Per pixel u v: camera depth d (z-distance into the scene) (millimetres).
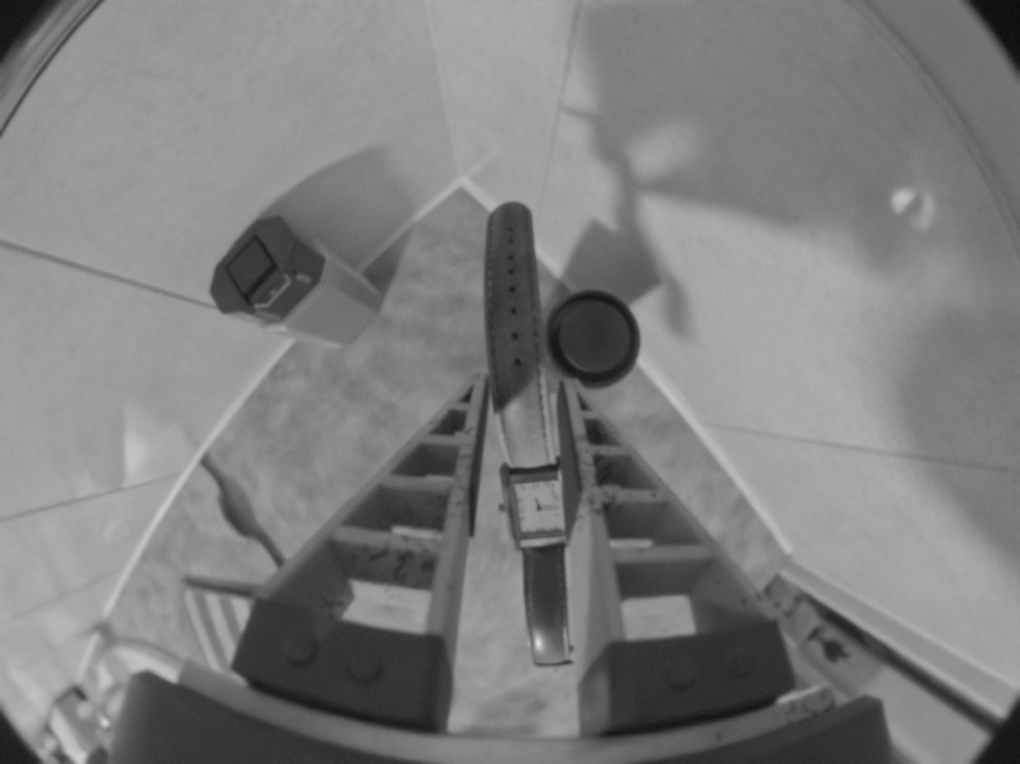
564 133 166
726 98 85
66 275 94
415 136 234
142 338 167
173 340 195
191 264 167
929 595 126
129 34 50
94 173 79
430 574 62
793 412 179
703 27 69
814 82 57
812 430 172
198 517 326
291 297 206
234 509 327
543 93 150
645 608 67
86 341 127
